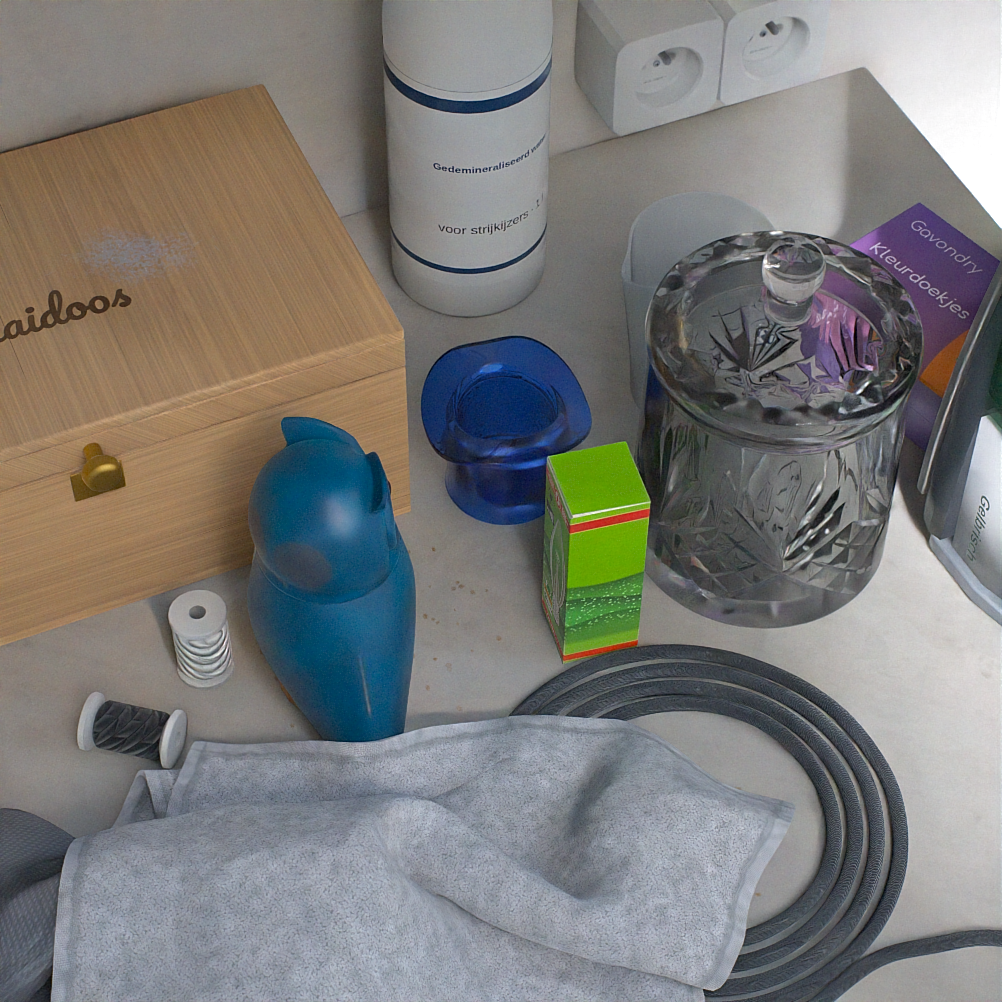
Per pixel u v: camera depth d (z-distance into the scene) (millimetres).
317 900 897
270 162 1093
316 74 1183
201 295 1034
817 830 1003
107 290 1036
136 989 889
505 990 945
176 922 896
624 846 952
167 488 1033
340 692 979
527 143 1127
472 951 947
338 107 1206
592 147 1298
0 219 1066
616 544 1000
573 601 1024
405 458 1088
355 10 1163
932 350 1131
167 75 1144
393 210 1181
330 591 955
